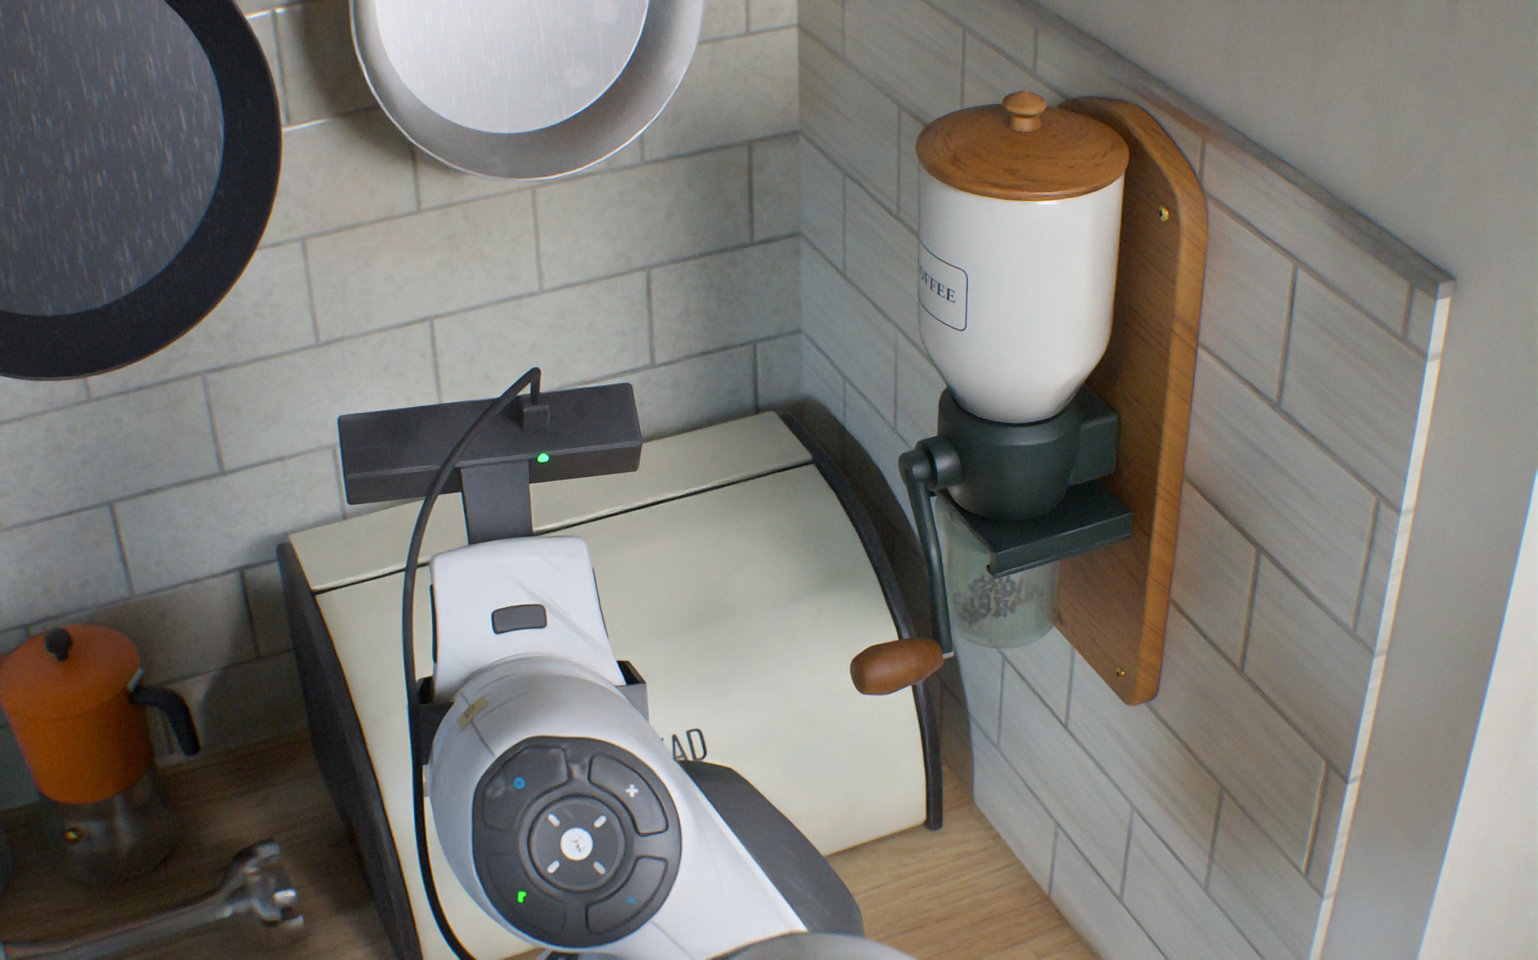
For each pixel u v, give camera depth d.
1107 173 0.905
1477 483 0.796
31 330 1.074
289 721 1.417
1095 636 1.092
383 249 1.265
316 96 1.194
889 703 1.281
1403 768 0.889
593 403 0.852
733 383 1.428
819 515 1.315
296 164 1.211
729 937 0.690
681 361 1.400
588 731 0.669
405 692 1.202
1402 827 0.900
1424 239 0.791
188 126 1.084
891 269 1.263
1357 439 0.854
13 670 1.230
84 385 1.224
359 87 1.203
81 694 1.212
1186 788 1.068
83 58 1.049
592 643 0.801
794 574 1.286
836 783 1.276
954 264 0.929
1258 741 0.989
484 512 0.838
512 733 0.674
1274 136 0.870
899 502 1.341
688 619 1.258
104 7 1.045
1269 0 0.846
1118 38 0.968
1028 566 1.009
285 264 1.242
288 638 1.382
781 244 1.385
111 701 1.219
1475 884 0.897
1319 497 0.892
